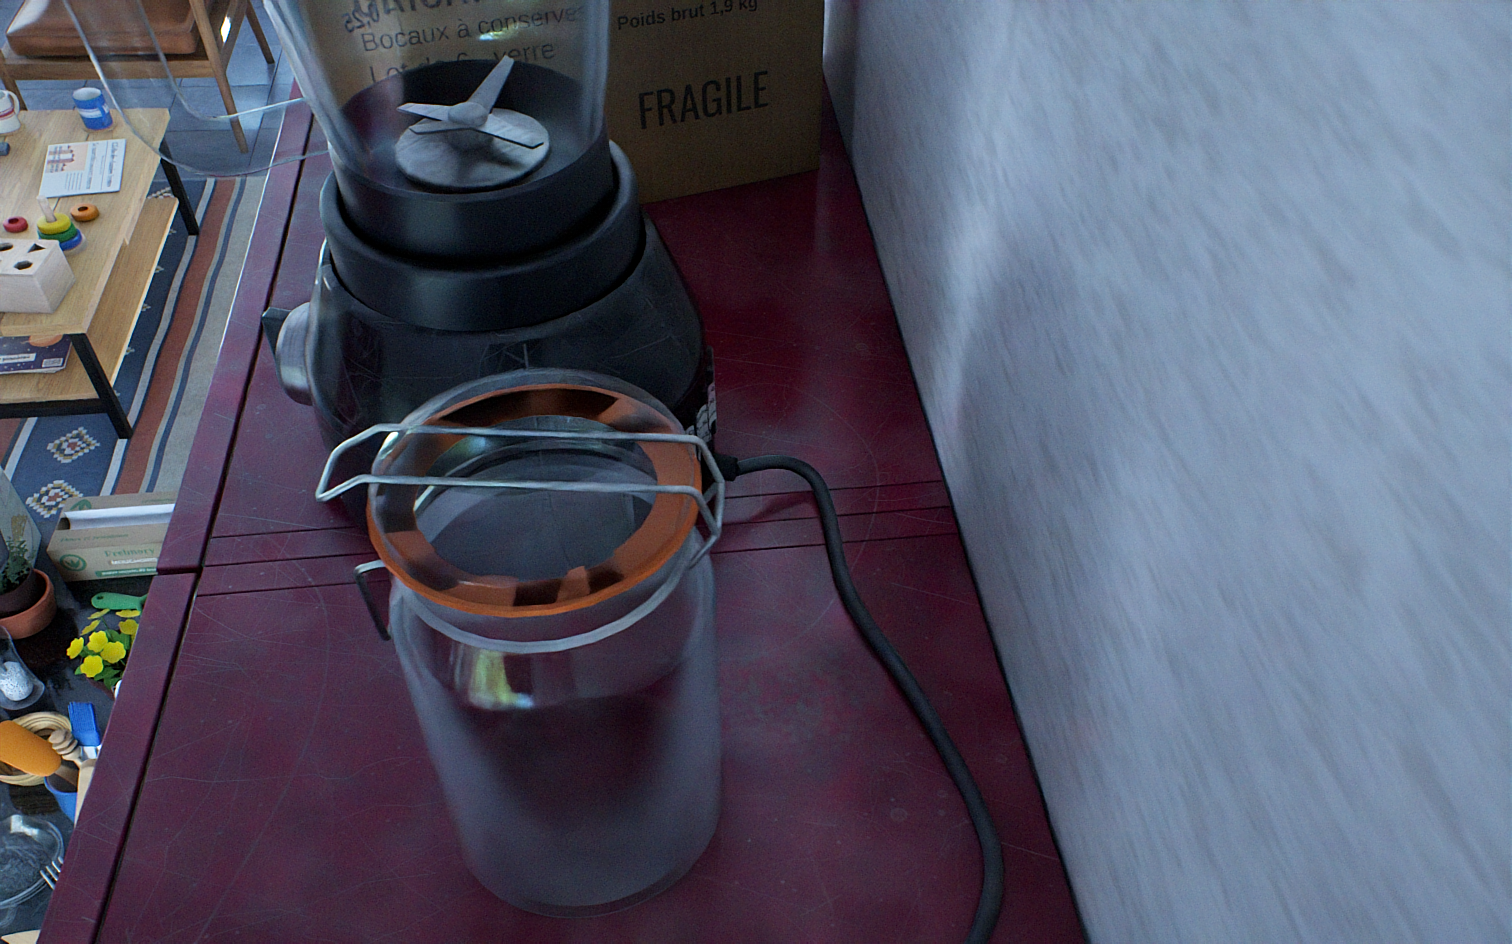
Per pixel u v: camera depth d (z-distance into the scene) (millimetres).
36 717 1903
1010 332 508
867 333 720
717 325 726
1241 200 308
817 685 550
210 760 527
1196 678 355
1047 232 453
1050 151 444
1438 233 236
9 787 1872
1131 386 385
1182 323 346
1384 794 268
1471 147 226
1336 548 277
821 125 879
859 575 594
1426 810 254
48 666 2020
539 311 508
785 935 472
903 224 699
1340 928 291
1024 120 471
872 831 501
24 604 2032
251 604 584
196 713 543
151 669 561
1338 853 289
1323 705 289
